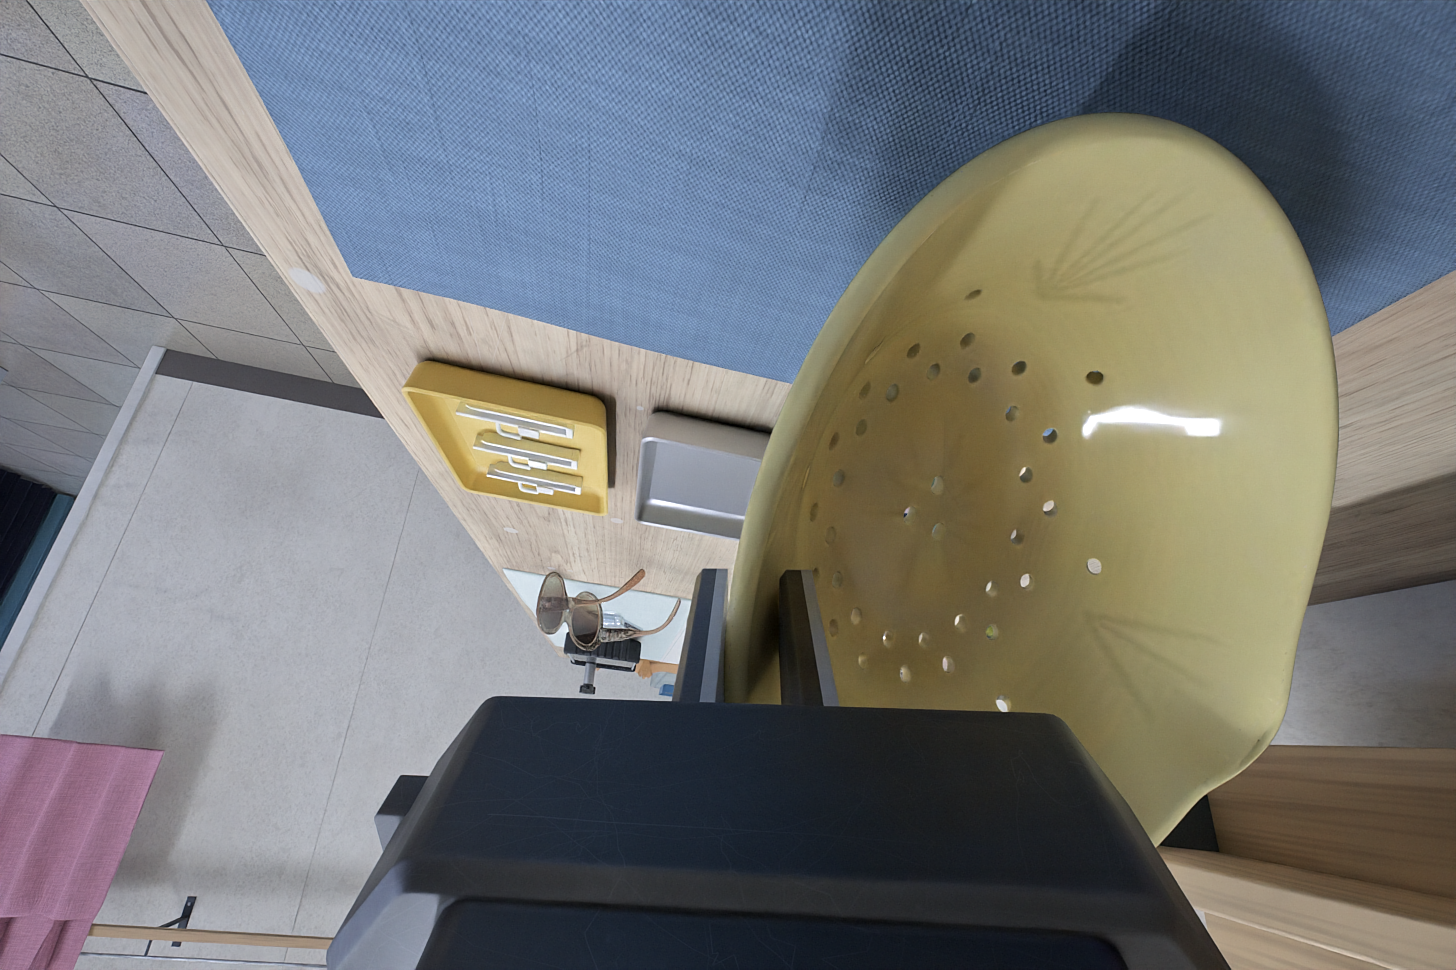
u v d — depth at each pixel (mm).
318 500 2000
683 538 485
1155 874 59
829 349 106
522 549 572
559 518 474
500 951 56
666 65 144
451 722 1863
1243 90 135
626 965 55
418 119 165
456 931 58
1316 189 155
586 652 933
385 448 2110
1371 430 249
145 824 1616
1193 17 124
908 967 54
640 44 141
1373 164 147
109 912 1541
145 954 1443
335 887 1660
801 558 172
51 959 1393
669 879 60
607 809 66
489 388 277
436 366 276
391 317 253
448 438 333
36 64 1132
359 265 222
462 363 280
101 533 1827
